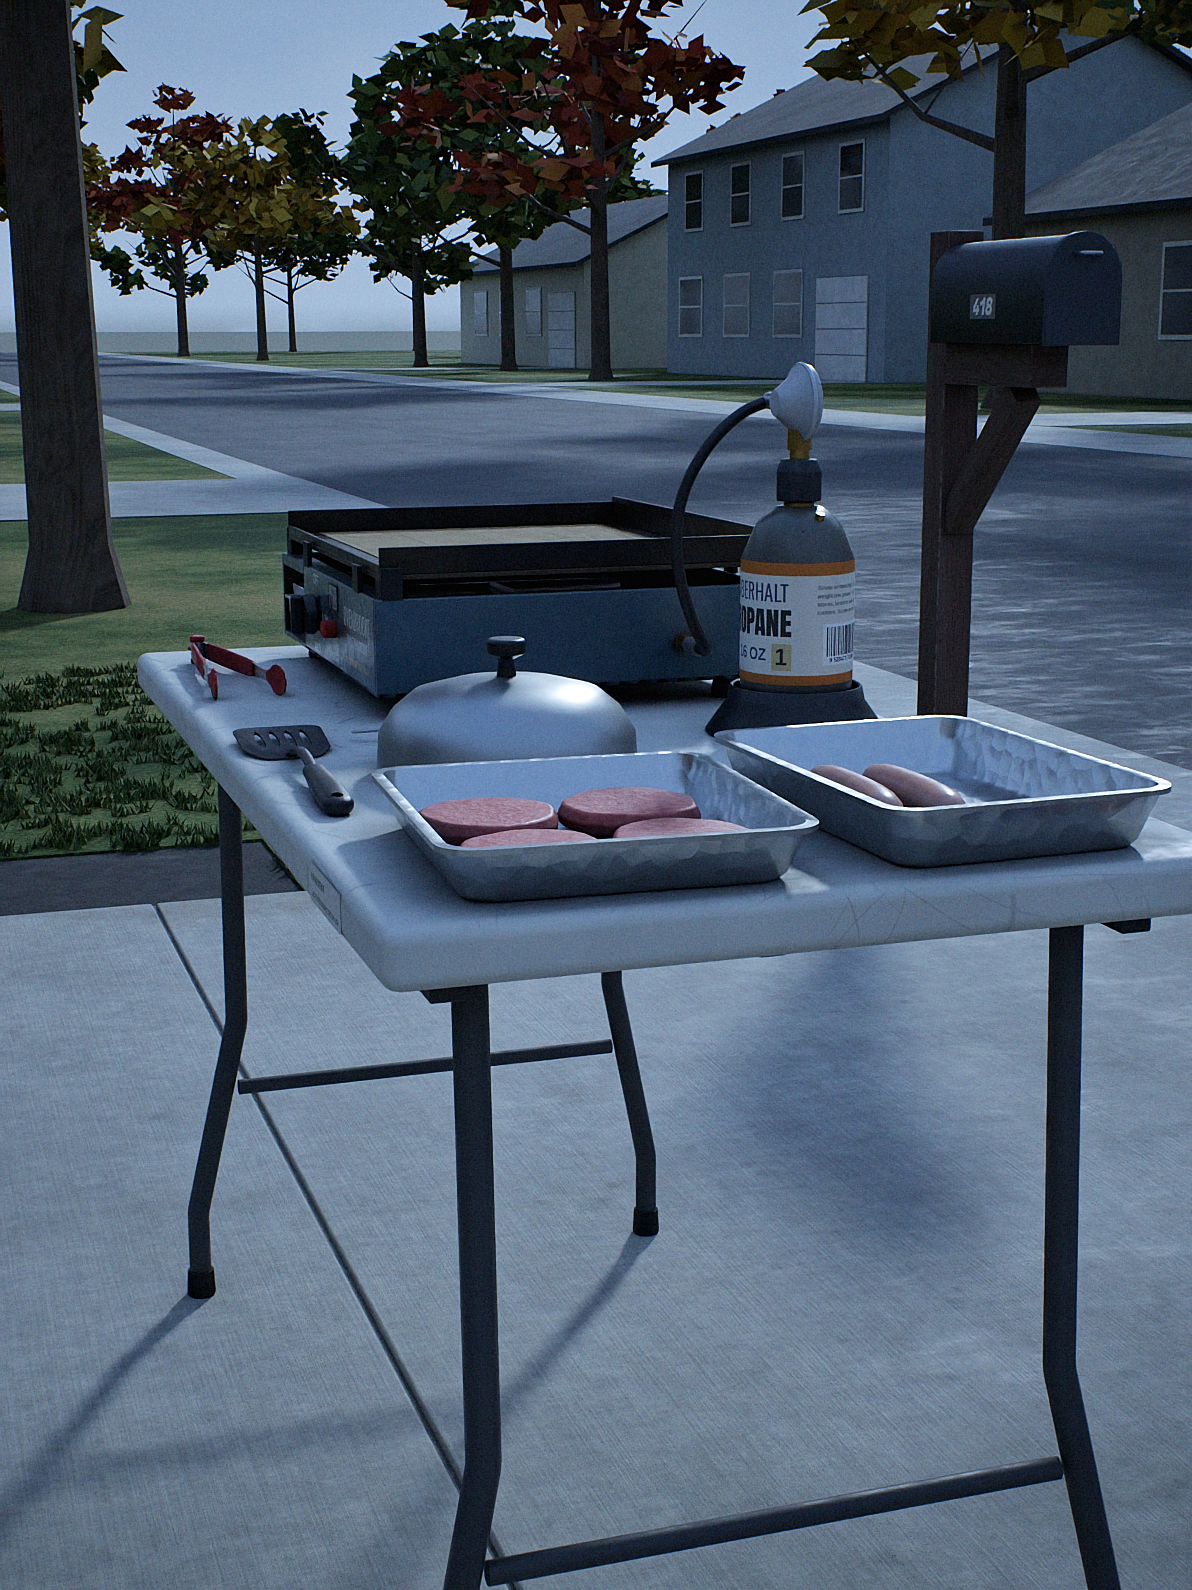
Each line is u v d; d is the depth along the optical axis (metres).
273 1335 2.412
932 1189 2.816
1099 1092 3.172
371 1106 3.124
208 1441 2.183
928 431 4.905
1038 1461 1.631
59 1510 2.056
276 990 3.675
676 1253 2.623
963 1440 2.180
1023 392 4.574
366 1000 3.619
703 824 1.471
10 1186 2.836
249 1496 2.079
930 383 4.880
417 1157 2.930
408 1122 3.060
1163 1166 2.891
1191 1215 2.731
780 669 1.871
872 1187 2.823
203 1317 2.457
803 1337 2.404
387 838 1.527
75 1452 2.162
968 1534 2.010
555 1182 2.843
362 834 1.539
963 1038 3.415
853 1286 2.531
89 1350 2.378
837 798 1.489
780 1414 2.233
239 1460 2.146
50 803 5.128
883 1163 2.904
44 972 3.783
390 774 1.562
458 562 1.979
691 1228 2.696
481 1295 1.455
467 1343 1.464
